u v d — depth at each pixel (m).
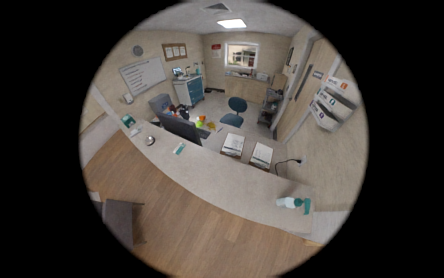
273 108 1.815
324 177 0.308
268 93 1.632
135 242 0.578
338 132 0.281
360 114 0.151
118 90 0.972
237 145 0.933
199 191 0.371
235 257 0.652
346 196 0.150
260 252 0.670
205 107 2.798
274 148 0.915
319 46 0.434
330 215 0.170
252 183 0.396
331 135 0.332
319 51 0.456
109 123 1.852
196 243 0.768
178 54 1.787
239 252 0.697
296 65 1.006
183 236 0.812
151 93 1.714
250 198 0.351
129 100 1.225
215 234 0.869
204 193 0.366
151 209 0.985
